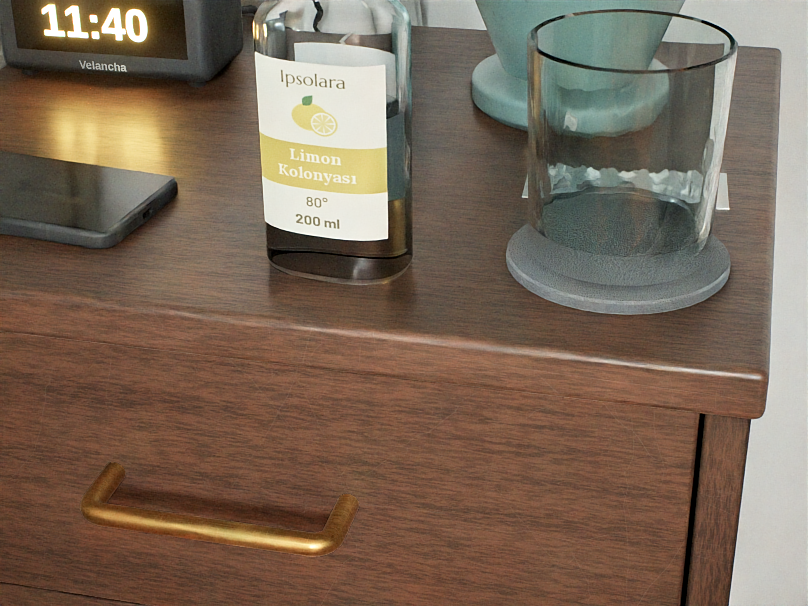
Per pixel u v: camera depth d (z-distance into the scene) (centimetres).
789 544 107.0
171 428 63.7
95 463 65.7
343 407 61.0
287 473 63.3
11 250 63.0
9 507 68.2
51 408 64.8
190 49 80.2
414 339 56.0
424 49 87.5
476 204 66.9
